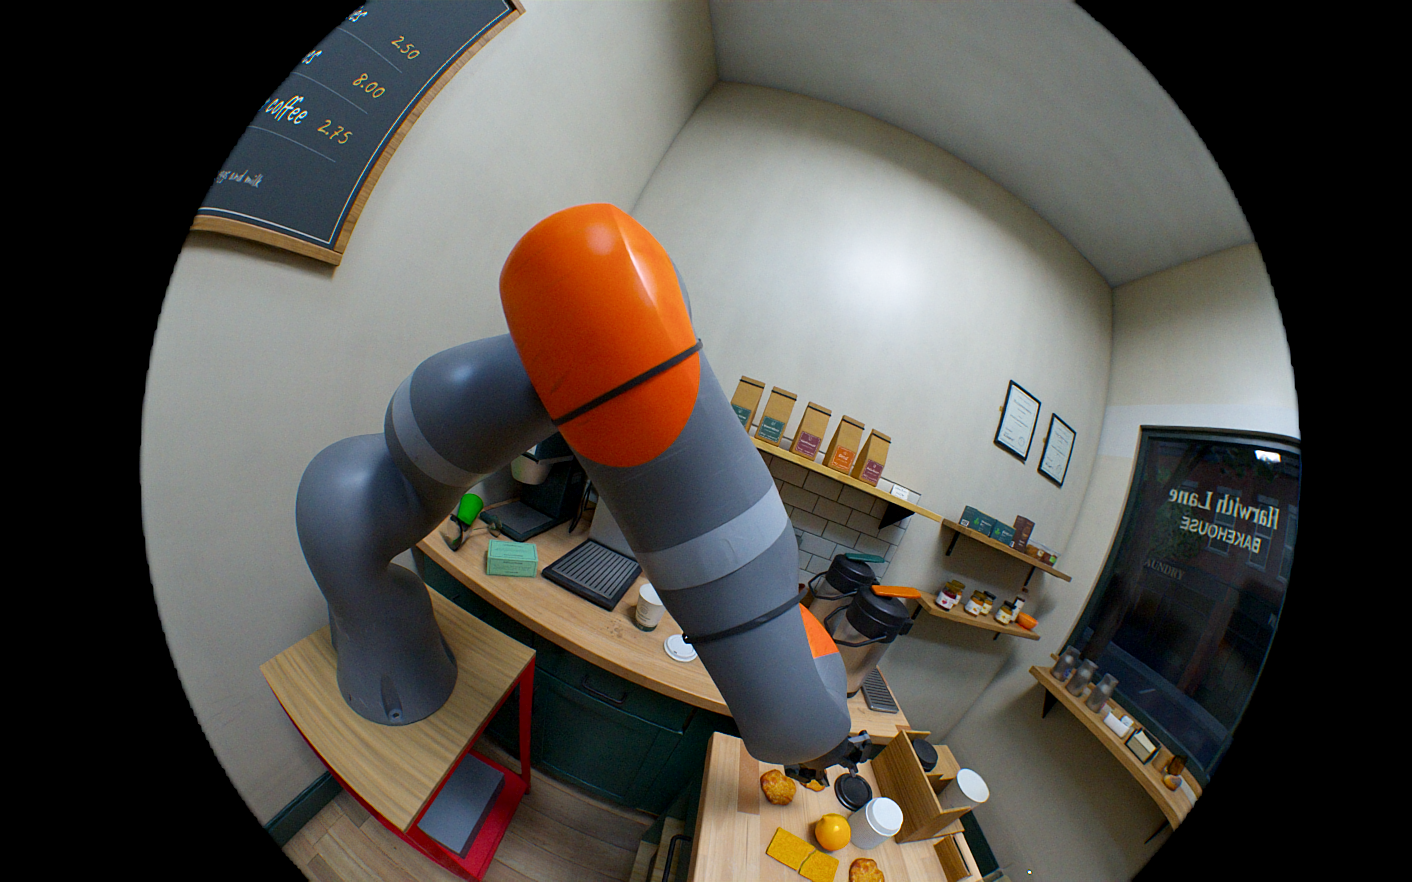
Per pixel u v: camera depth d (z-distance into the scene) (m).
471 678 0.386
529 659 0.501
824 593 0.949
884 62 0.539
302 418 0.259
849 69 0.649
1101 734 0.323
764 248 1.028
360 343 0.348
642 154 0.878
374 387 0.418
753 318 1.065
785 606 0.196
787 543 0.218
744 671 0.186
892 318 1.014
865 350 1.041
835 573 0.932
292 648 0.156
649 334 0.142
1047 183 0.628
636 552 0.212
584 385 0.142
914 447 1.062
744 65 0.783
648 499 0.178
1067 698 0.557
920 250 0.962
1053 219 0.782
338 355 0.306
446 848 0.241
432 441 0.185
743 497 0.195
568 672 0.618
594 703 0.624
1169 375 0.473
